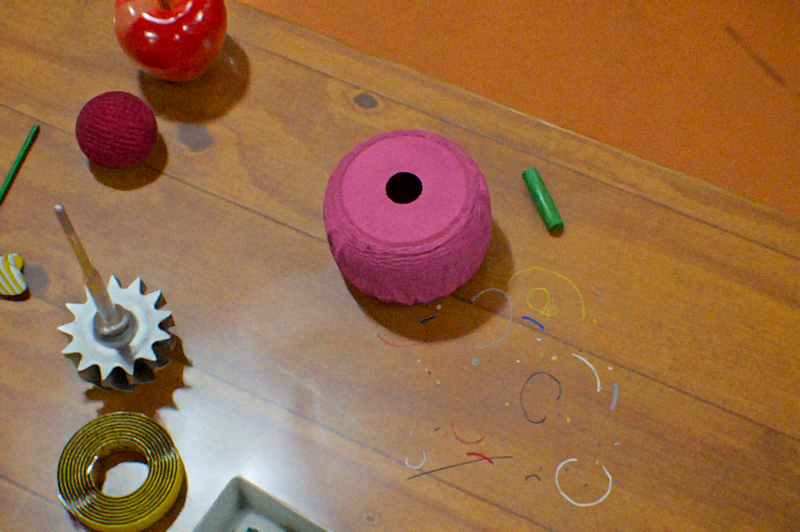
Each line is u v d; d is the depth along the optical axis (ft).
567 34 6.895
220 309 3.626
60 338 3.622
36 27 3.992
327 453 3.461
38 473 3.486
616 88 6.763
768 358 3.486
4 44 3.977
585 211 3.669
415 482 3.420
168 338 3.458
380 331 3.576
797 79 6.722
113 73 3.918
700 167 6.575
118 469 3.478
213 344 3.590
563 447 3.431
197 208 3.741
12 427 3.537
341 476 3.437
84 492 3.396
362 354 3.555
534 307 3.575
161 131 3.838
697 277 3.580
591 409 3.463
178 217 3.734
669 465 3.398
